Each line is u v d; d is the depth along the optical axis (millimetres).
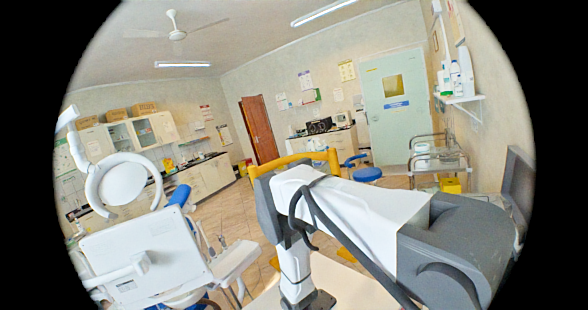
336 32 3984
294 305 427
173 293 735
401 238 130
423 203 154
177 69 4096
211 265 928
